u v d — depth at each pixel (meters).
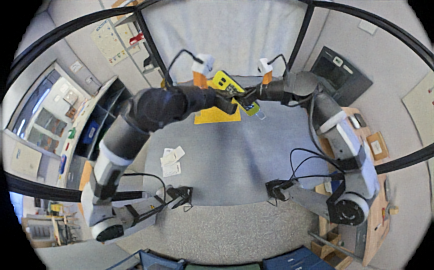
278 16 0.355
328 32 0.515
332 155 0.792
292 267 0.322
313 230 0.660
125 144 0.083
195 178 0.467
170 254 0.612
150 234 0.726
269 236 0.742
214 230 0.826
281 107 0.667
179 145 0.558
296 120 0.608
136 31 0.572
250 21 0.420
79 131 0.448
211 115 0.647
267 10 0.331
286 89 0.159
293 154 0.498
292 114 0.634
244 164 0.493
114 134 0.074
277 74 0.834
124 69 0.952
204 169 0.488
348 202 0.061
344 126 0.093
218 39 0.546
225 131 0.589
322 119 0.120
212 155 0.523
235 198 0.414
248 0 0.287
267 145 0.535
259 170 0.473
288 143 0.532
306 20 0.300
